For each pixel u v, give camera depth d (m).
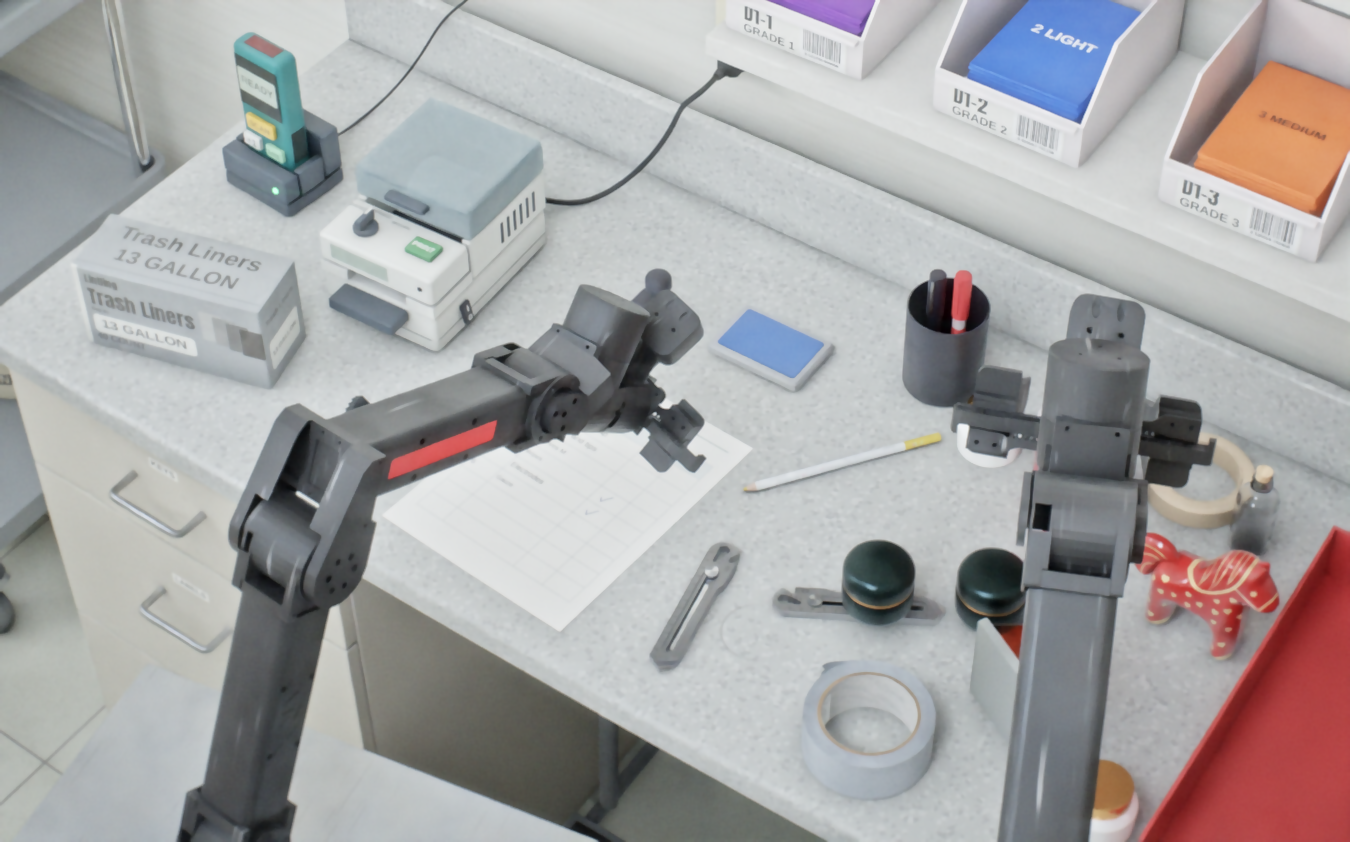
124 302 2.236
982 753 1.931
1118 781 1.851
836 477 2.171
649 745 2.769
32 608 3.153
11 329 2.305
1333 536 2.043
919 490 2.160
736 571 2.082
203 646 2.380
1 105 3.137
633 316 1.847
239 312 2.189
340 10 2.737
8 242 2.923
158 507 2.340
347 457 1.590
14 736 2.985
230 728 1.655
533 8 2.534
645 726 1.960
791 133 2.407
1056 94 1.934
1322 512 2.141
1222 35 2.026
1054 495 1.345
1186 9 2.033
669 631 2.017
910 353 2.222
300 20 2.794
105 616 2.579
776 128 2.416
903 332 2.322
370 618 2.285
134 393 2.240
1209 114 1.936
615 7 2.457
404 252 2.256
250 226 2.431
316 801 1.856
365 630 2.285
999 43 1.987
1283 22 1.970
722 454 2.192
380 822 1.842
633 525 2.122
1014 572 2.004
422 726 2.466
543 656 2.004
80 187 3.008
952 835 1.867
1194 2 2.024
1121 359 1.406
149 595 2.475
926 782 1.908
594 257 2.402
